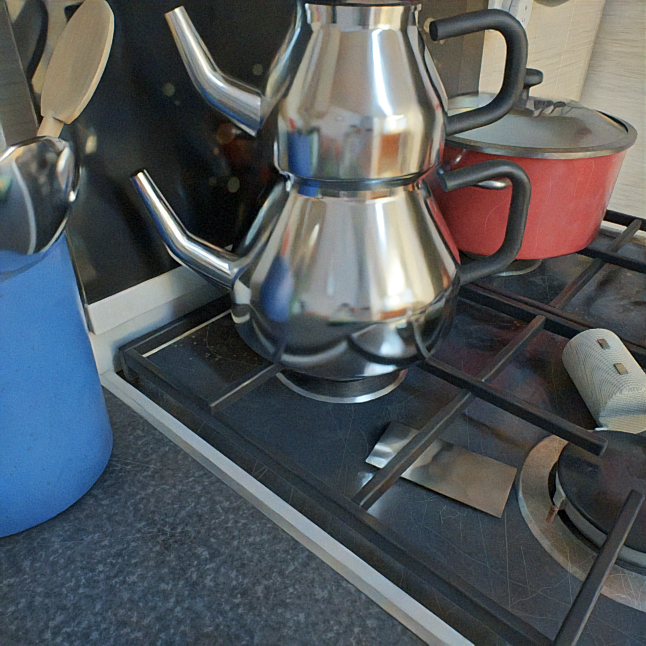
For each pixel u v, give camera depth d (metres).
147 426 0.393
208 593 0.292
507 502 0.362
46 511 0.320
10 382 0.271
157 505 0.338
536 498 0.361
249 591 0.294
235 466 0.375
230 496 0.344
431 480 0.369
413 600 0.300
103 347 0.448
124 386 0.441
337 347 0.372
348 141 0.323
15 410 0.279
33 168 0.201
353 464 0.387
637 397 0.386
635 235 0.692
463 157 0.519
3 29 0.367
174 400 0.438
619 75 1.191
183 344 0.500
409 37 0.326
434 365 0.415
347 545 0.334
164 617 0.282
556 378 0.468
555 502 0.350
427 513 0.354
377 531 0.304
